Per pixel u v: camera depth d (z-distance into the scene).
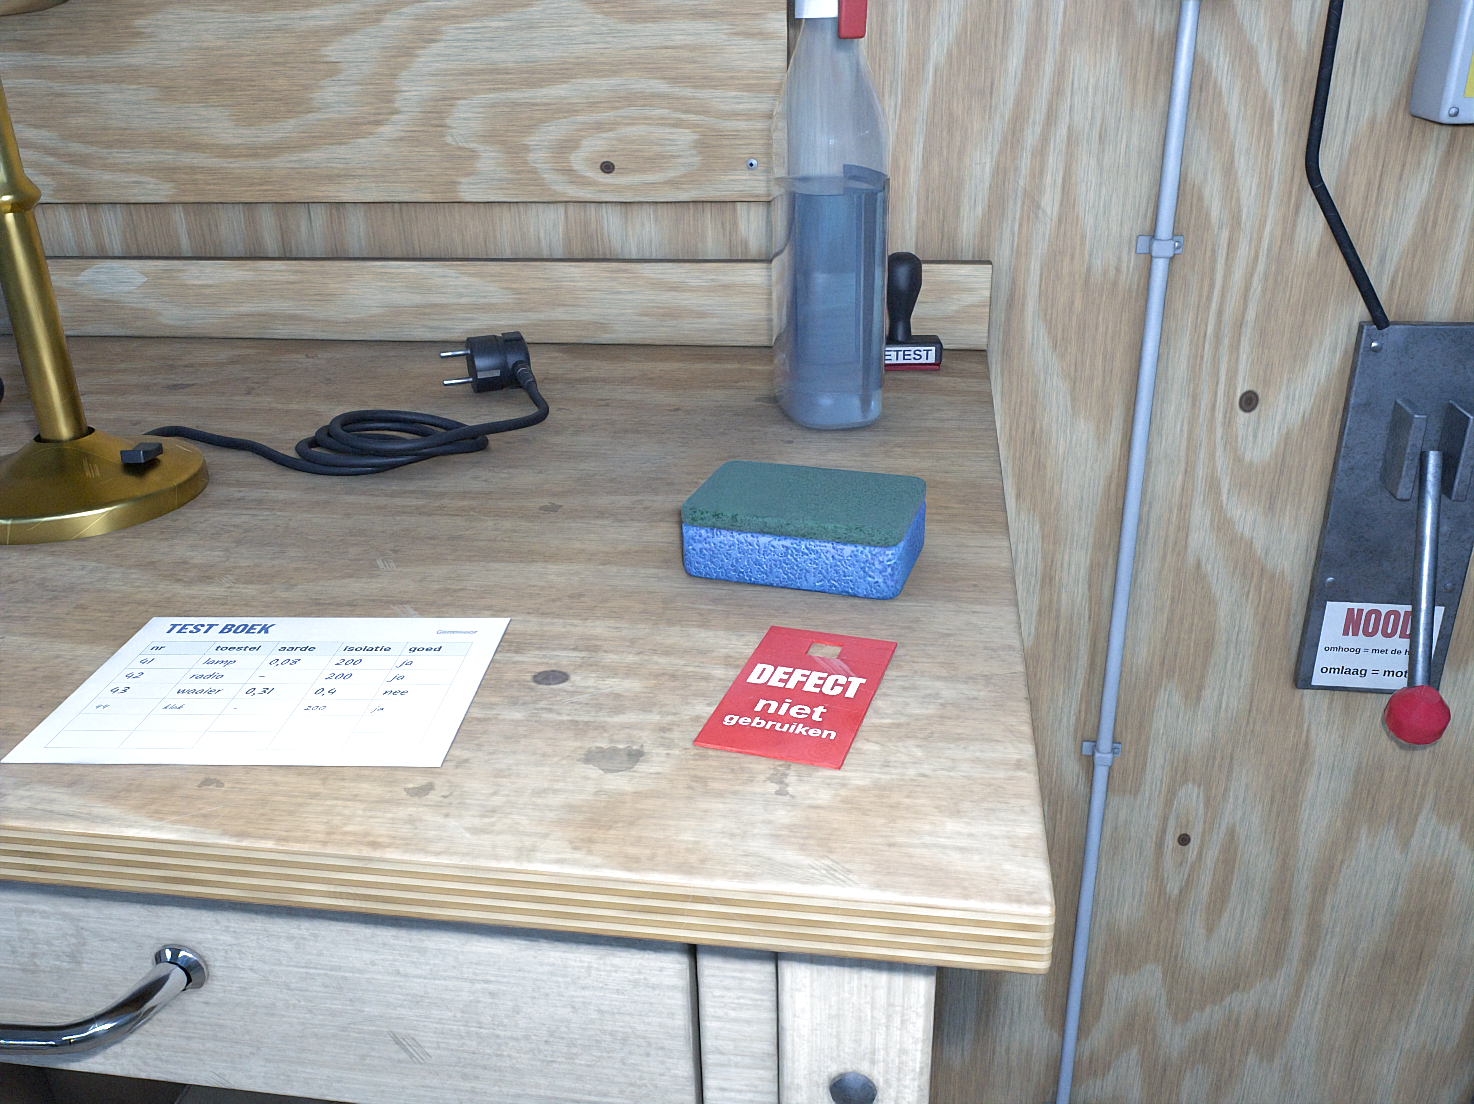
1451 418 0.820
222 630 0.488
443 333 0.911
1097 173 0.815
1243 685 0.948
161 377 0.843
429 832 0.365
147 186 0.909
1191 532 0.905
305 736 0.414
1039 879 0.339
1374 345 0.818
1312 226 0.807
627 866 0.348
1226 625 0.930
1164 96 0.790
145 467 0.616
